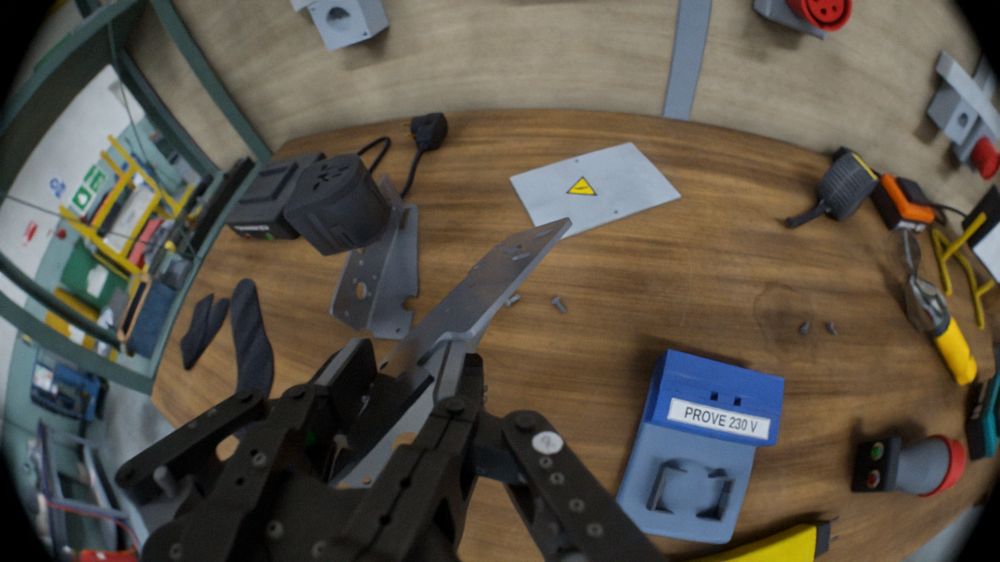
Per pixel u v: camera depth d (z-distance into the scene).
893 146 0.217
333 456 0.083
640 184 0.310
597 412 0.215
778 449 0.167
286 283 0.327
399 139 0.430
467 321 0.115
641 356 0.229
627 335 0.239
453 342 0.117
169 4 0.184
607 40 0.303
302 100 0.444
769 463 0.164
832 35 0.163
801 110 0.276
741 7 0.202
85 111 0.995
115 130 1.555
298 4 0.254
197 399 0.265
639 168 0.322
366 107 0.457
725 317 0.230
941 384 0.110
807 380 0.185
